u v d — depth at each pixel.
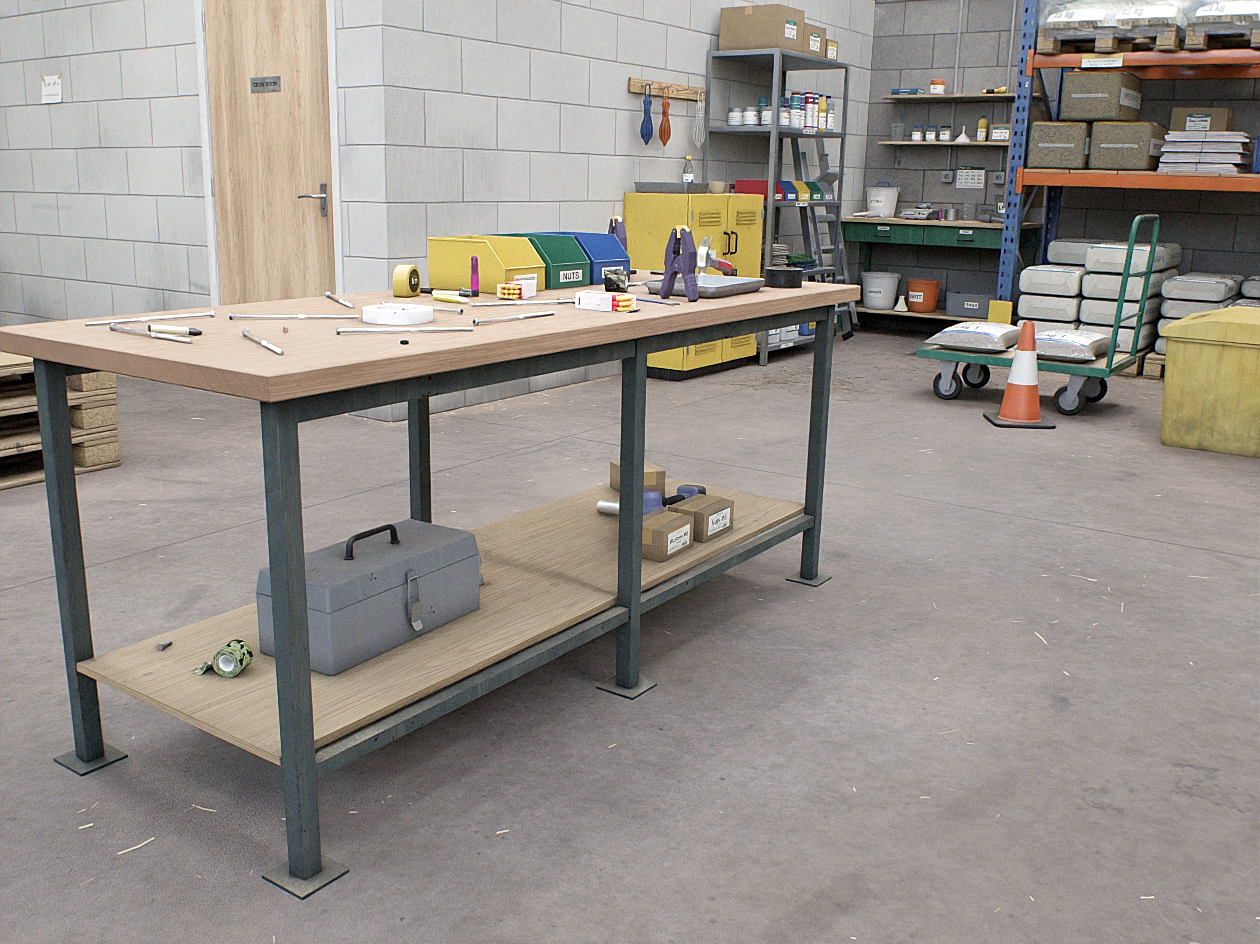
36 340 1.931
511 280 2.741
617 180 6.511
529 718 2.468
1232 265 7.806
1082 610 3.158
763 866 1.946
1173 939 1.762
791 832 2.051
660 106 6.740
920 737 2.414
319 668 2.144
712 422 5.530
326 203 5.346
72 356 1.873
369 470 4.508
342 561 2.250
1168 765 2.307
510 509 4.018
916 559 3.566
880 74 8.967
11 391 4.440
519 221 5.882
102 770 2.207
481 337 1.999
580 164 6.215
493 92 5.572
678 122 6.921
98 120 6.276
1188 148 6.866
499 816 2.085
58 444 2.072
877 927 1.788
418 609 2.295
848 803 2.150
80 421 4.361
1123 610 3.163
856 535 3.799
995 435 5.372
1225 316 5.164
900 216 8.518
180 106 5.838
